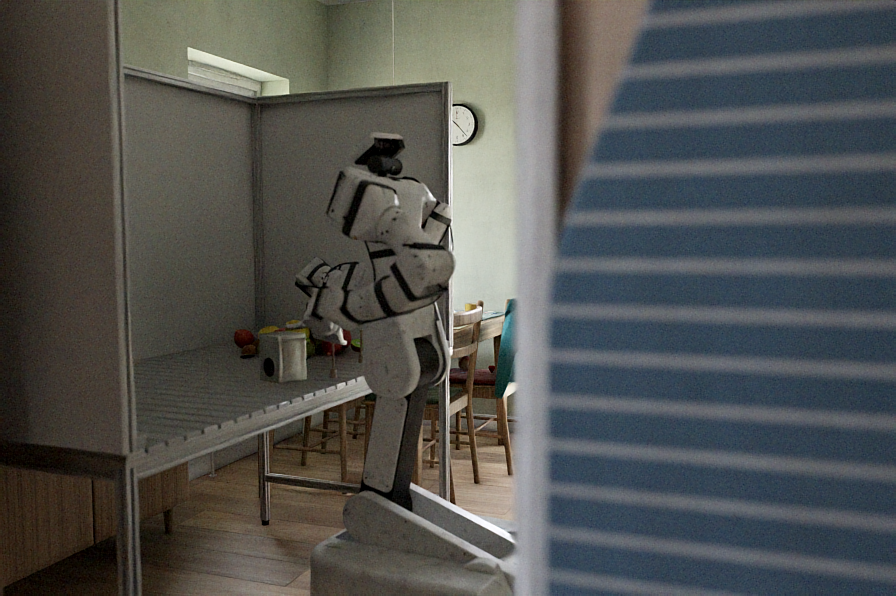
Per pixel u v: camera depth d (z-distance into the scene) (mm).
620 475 617
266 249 3414
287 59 4877
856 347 554
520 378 750
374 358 2170
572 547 635
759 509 585
